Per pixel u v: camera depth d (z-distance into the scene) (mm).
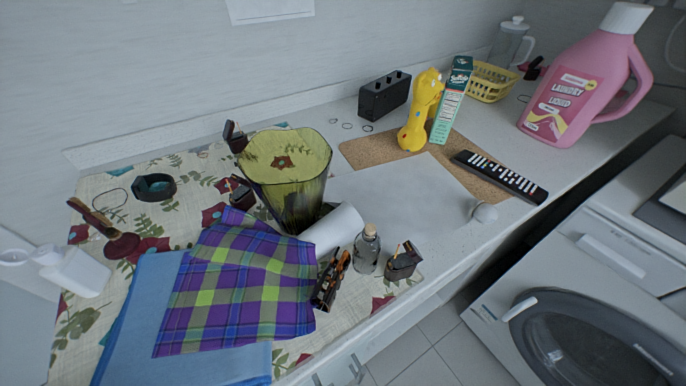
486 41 999
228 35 536
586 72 514
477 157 547
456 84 509
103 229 367
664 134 812
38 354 833
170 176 494
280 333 318
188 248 407
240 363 292
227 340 308
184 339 310
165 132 575
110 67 470
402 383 1017
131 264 387
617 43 474
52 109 464
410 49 821
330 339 320
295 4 564
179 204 472
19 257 286
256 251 380
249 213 459
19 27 387
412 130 555
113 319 332
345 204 394
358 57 737
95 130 517
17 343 765
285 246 385
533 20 985
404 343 1116
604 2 814
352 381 1019
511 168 561
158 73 513
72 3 400
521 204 487
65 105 470
